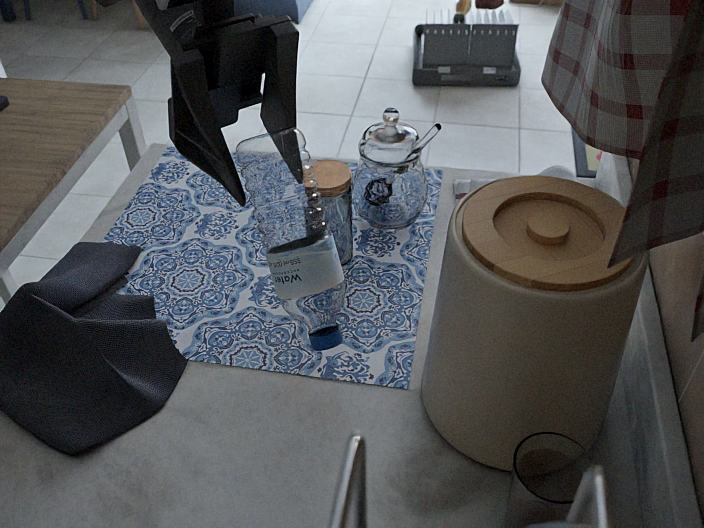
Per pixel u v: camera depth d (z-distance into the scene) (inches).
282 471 22.10
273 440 22.97
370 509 21.06
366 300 27.77
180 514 21.07
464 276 18.37
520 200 20.09
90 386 24.43
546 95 110.22
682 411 20.11
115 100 39.40
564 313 17.25
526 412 19.76
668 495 18.49
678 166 14.25
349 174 26.78
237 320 27.09
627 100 17.21
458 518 20.78
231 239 30.84
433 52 109.25
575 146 98.63
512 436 20.55
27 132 36.95
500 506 21.04
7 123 37.71
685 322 20.67
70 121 37.73
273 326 26.81
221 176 21.45
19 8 142.32
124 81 116.91
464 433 21.53
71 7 142.13
